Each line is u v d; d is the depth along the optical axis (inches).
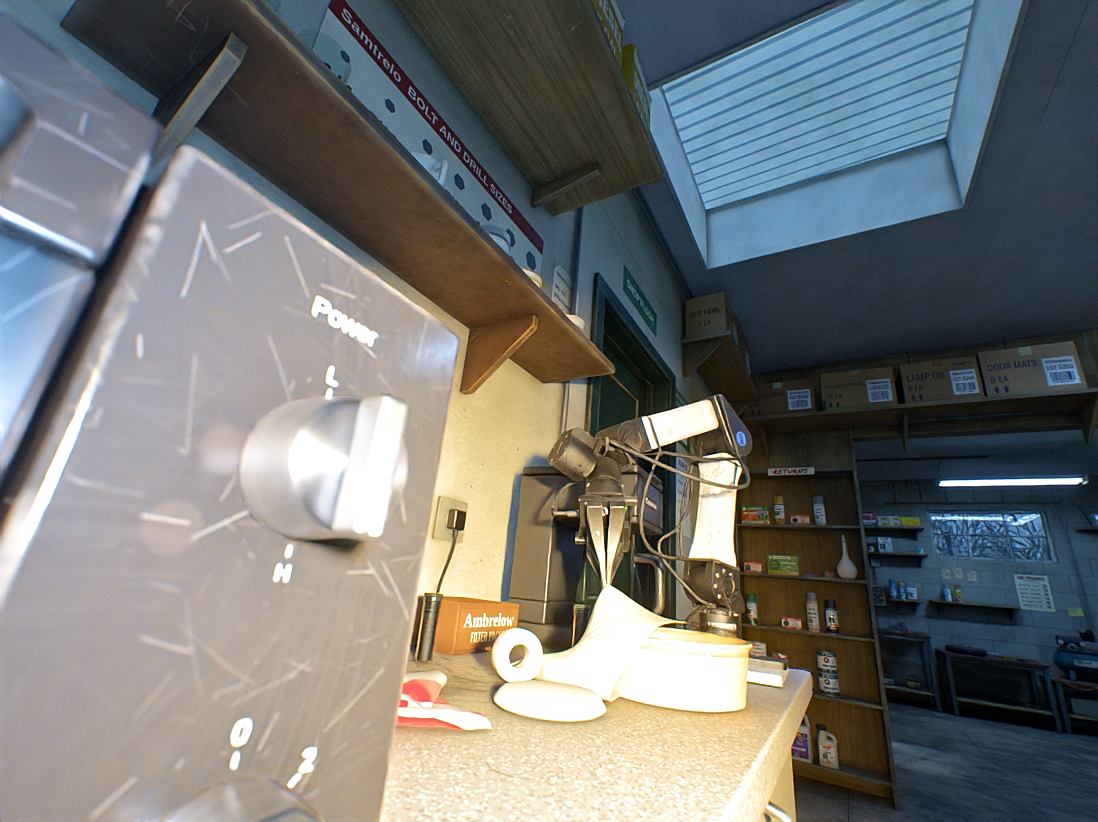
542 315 39.85
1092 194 81.79
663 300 100.54
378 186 27.88
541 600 35.12
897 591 252.18
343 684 5.68
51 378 4.29
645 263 92.00
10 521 3.59
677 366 105.23
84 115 4.11
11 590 3.49
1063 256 96.01
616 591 24.05
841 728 117.96
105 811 3.81
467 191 45.01
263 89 22.70
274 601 5.09
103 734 3.84
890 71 83.13
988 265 100.33
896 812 102.30
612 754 13.37
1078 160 76.10
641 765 12.74
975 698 215.64
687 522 99.84
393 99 37.79
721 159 102.02
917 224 91.51
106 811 3.82
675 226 97.68
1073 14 58.10
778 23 61.78
